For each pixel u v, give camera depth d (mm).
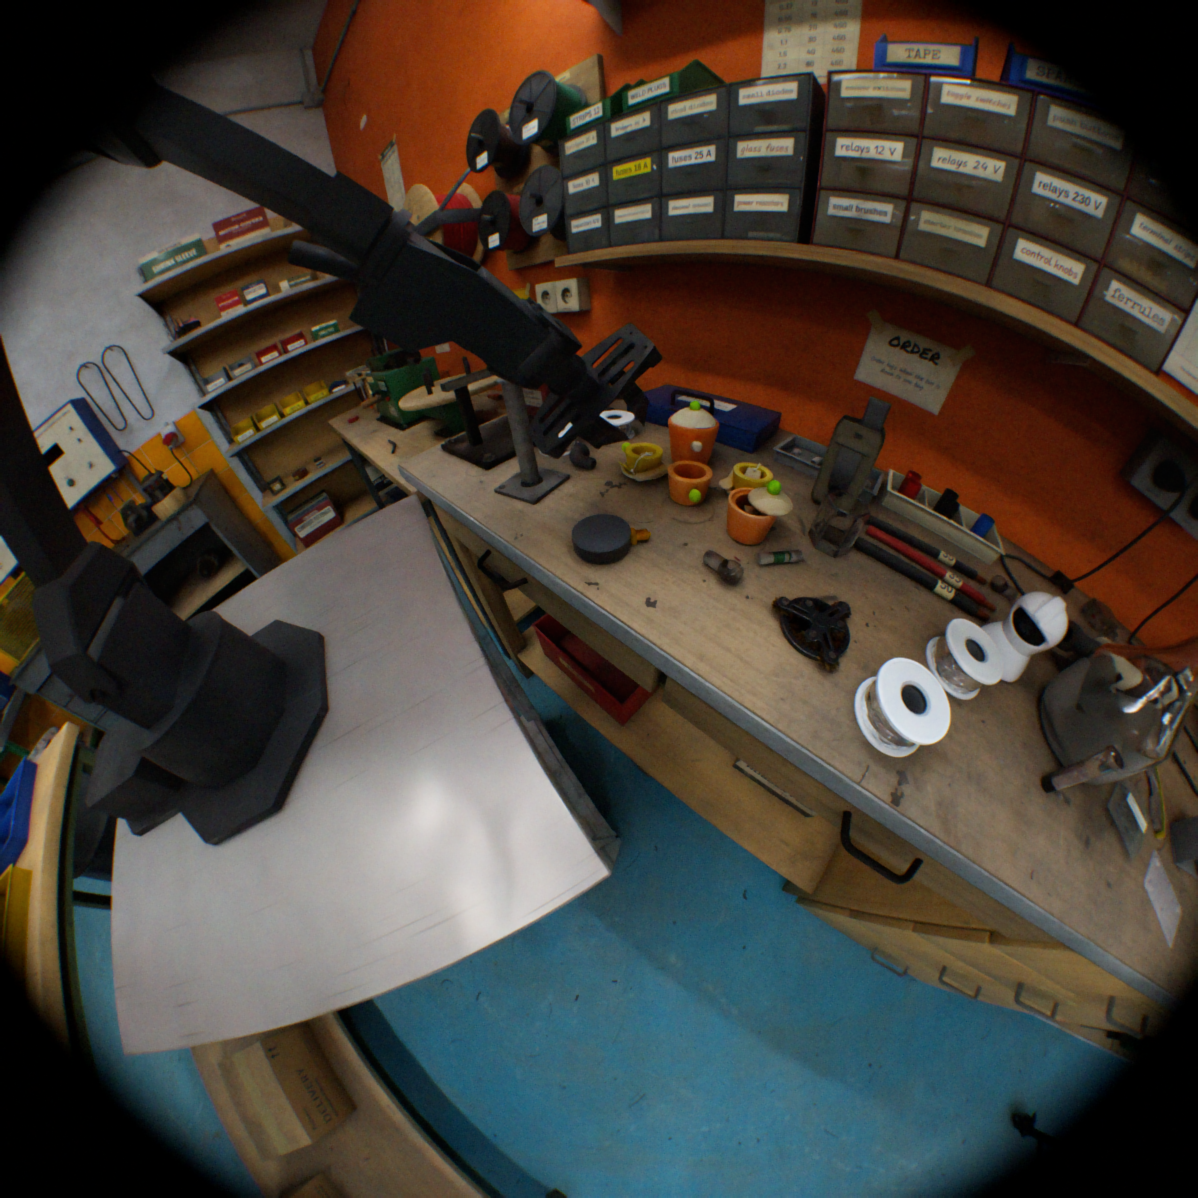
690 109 178
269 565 1462
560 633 1080
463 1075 377
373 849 144
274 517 1595
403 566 304
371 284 112
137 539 711
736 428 481
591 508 401
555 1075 402
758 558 320
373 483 1816
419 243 107
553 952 642
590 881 140
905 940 305
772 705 229
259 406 1205
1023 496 308
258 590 301
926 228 152
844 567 319
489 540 405
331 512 1671
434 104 346
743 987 542
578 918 706
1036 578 293
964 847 134
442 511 568
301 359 1252
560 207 414
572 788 829
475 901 131
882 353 366
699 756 840
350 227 79
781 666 250
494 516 403
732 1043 438
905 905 314
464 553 717
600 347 262
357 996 87
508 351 181
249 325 925
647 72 195
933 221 142
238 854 124
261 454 1347
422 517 359
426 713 204
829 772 197
